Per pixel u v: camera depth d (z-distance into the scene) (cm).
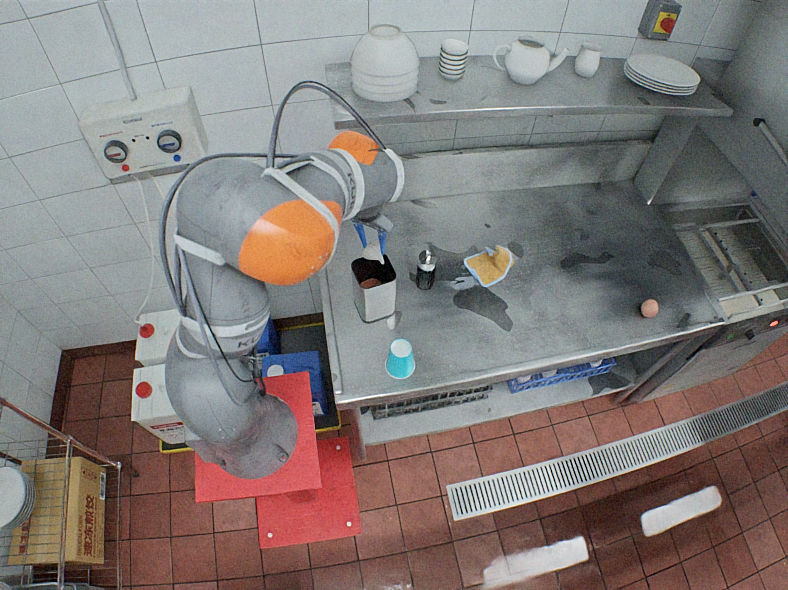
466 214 169.2
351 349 135.1
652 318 145.9
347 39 117.5
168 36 103.8
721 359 178.8
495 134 157.2
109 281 176.1
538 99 113.7
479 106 109.8
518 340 139.2
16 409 113.8
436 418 184.9
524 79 114.9
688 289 153.8
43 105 107.3
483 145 160.5
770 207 118.4
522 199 175.5
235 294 64.3
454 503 189.9
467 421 184.6
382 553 176.6
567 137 164.4
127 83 107.5
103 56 102.3
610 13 122.5
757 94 113.9
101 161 118.7
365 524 183.3
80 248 156.7
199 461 109.6
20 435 162.7
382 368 132.1
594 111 115.6
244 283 65.6
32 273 159.8
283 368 186.4
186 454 195.4
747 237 187.6
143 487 184.6
